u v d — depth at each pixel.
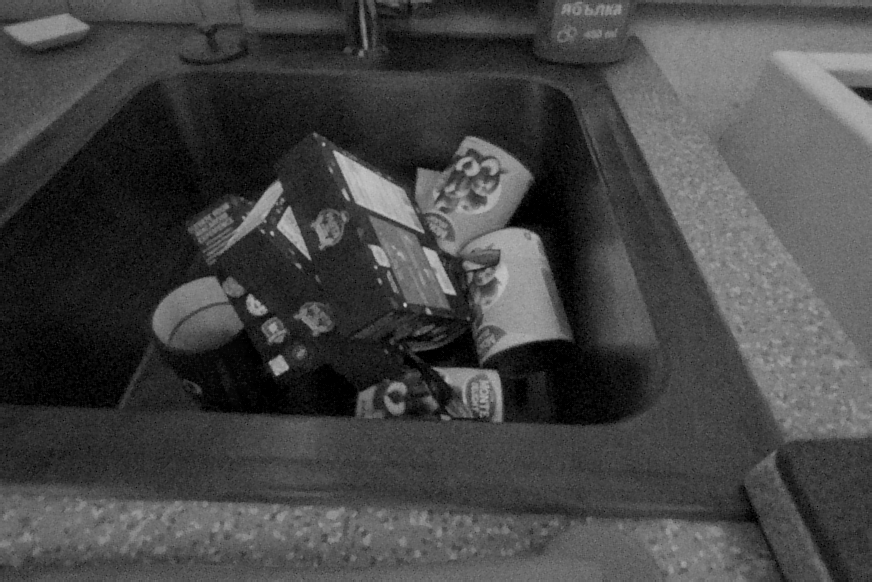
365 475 0.201
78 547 0.185
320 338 0.314
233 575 0.155
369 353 0.322
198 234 0.334
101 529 0.190
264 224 0.280
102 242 0.406
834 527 0.160
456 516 0.194
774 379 0.240
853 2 0.506
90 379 0.390
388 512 0.195
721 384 0.235
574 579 0.146
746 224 0.324
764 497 0.186
